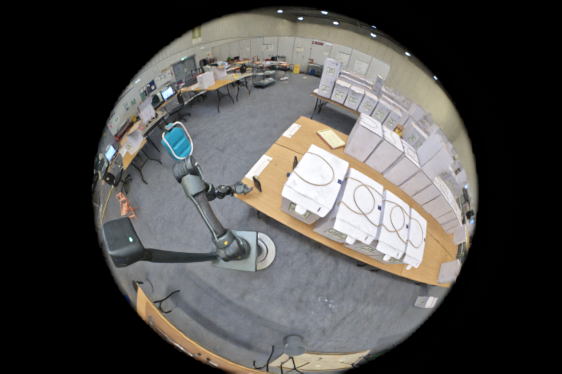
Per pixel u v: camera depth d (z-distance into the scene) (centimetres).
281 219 98.3
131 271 87.3
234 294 122.7
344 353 67.2
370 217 59.0
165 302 88.7
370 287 131.7
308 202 61.1
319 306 122.0
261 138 231.5
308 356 72.2
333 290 132.5
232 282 129.9
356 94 162.9
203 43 308.4
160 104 195.4
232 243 58.0
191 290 113.7
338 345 82.6
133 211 132.1
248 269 73.4
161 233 140.9
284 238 160.4
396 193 118.0
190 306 100.4
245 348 77.8
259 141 227.7
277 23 480.2
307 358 69.3
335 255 154.0
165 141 140.1
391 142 92.3
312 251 155.3
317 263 148.8
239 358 60.6
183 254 40.4
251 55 484.7
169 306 87.5
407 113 174.3
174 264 125.4
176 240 141.6
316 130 146.6
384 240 53.9
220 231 55.0
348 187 65.5
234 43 387.7
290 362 63.8
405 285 124.7
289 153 126.3
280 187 109.6
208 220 51.8
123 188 157.8
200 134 232.9
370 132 96.5
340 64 130.0
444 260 74.8
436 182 80.7
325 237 94.4
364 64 317.1
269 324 106.6
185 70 388.7
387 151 100.7
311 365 56.1
